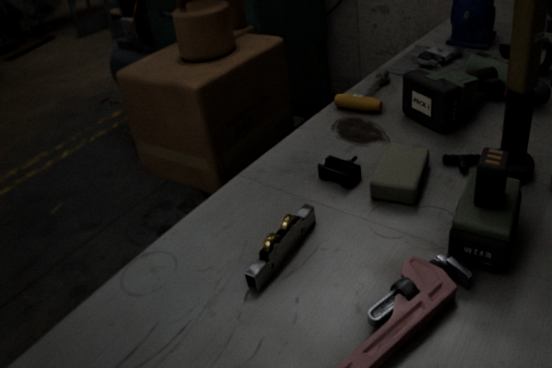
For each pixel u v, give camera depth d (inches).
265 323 18.04
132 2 98.29
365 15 83.58
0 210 83.66
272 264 20.81
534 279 20.02
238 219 23.48
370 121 32.48
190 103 38.36
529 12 21.26
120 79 40.89
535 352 16.90
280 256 20.63
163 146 43.10
